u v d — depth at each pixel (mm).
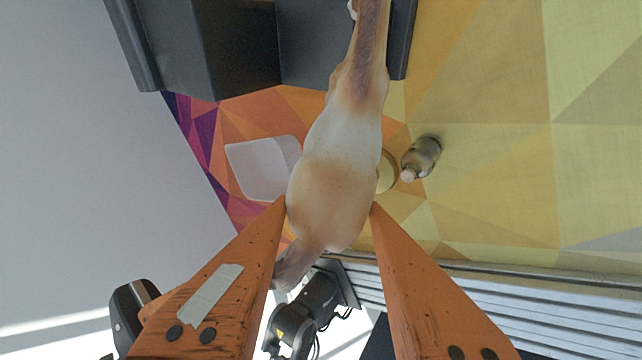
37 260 528
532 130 267
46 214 548
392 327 93
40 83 573
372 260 471
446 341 72
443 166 341
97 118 638
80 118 614
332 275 529
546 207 290
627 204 248
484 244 353
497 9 243
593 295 266
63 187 573
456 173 334
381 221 129
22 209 524
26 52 564
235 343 69
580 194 266
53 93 586
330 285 527
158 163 722
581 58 225
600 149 243
